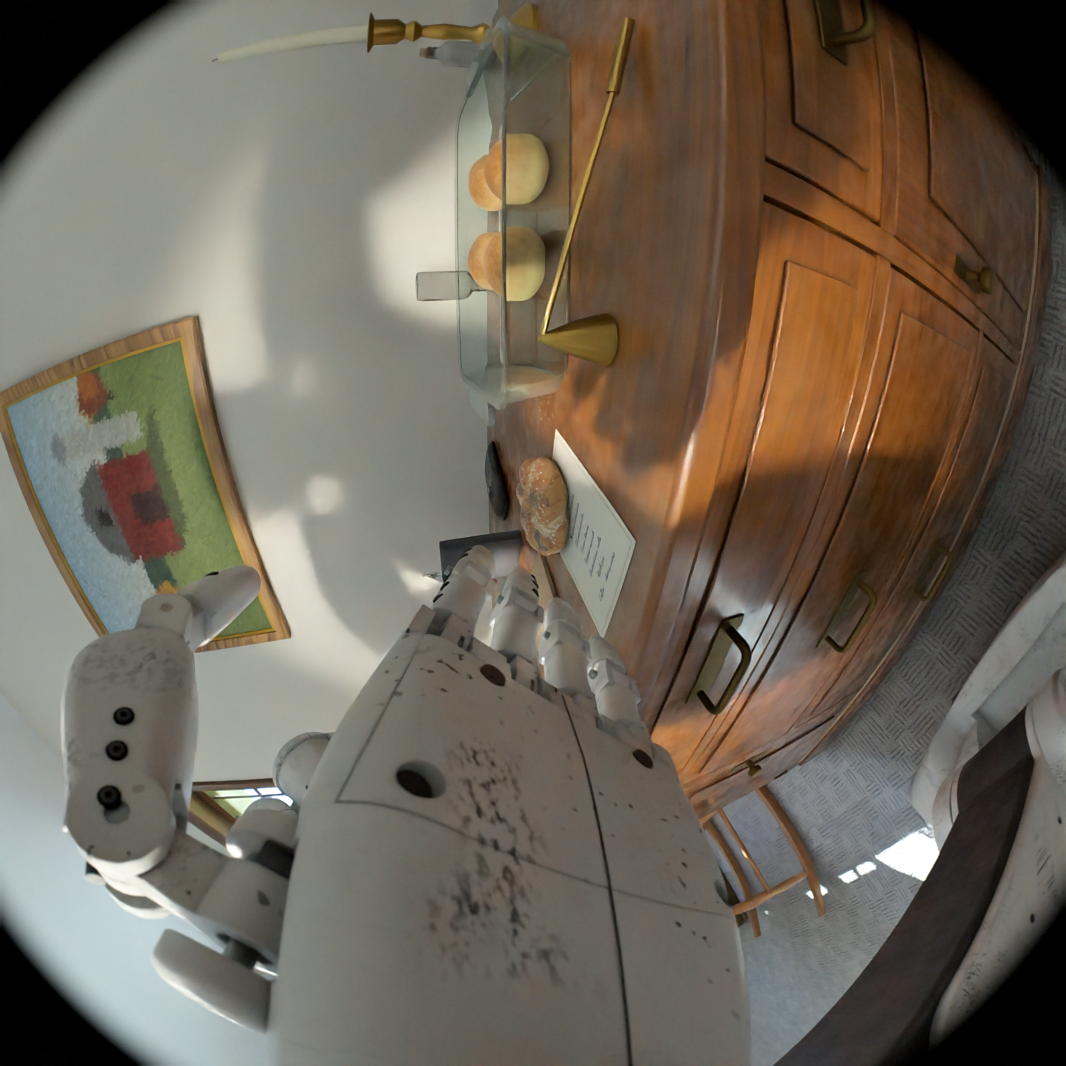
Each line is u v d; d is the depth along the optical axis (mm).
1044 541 380
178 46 165
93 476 465
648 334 207
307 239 438
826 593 375
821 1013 667
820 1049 85
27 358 324
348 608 791
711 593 299
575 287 277
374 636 849
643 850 52
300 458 608
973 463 383
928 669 649
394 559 763
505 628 120
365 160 399
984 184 146
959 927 91
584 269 258
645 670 295
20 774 526
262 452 581
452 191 460
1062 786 111
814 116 119
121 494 503
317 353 532
